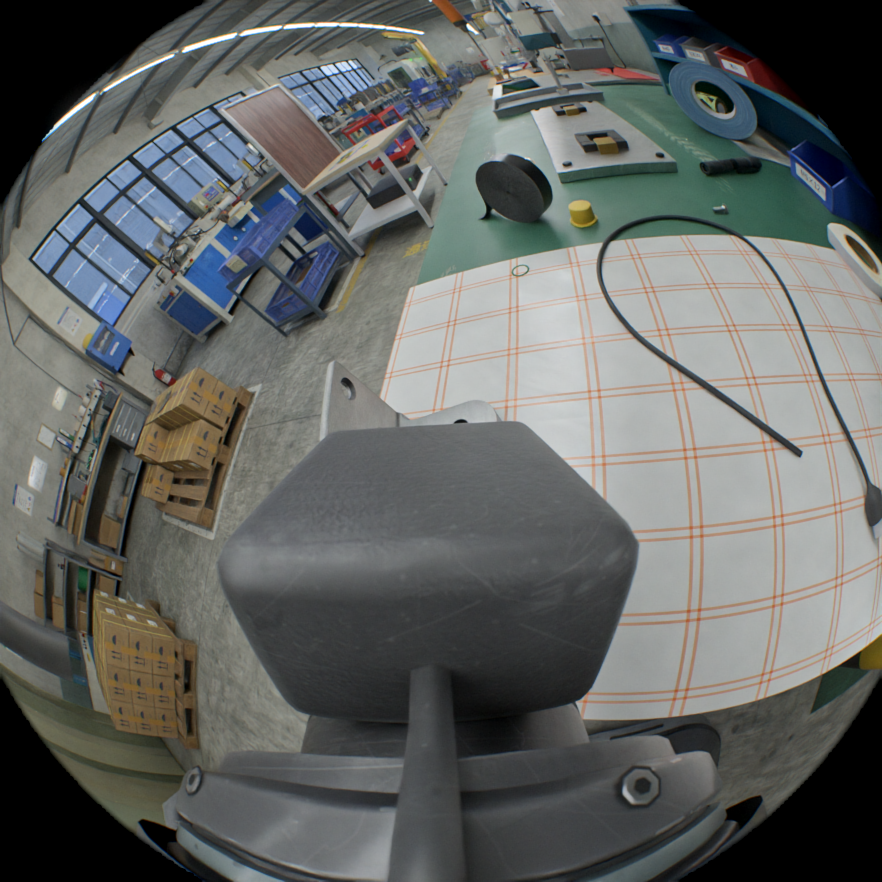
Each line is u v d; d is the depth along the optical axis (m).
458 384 0.221
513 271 0.244
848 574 0.058
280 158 1.587
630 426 0.157
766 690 0.065
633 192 0.227
